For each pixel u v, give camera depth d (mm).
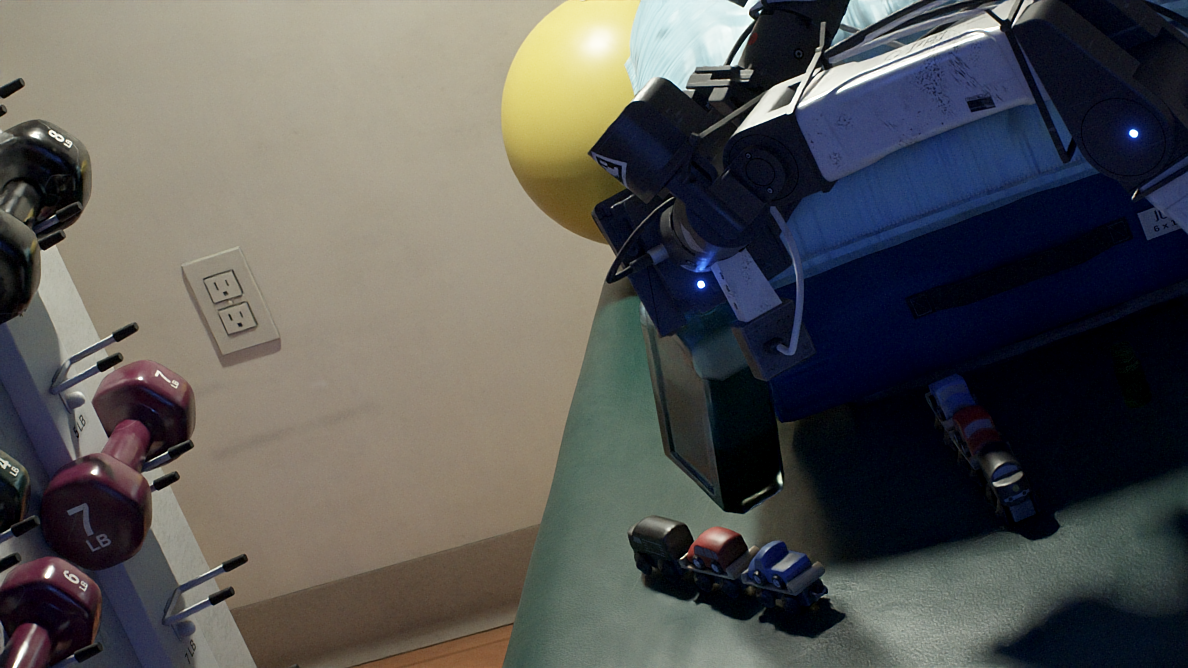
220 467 3888
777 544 2608
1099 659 2399
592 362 3174
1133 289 2816
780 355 2387
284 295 3783
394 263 3751
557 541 2870
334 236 3745
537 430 3820
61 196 2755
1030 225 2759
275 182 3725
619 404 3058
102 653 2763
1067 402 2751
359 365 3811
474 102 3657
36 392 2725
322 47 3649
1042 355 2839
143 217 3762
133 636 2815
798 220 2726
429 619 3939
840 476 2782
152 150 3725
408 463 3857
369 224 3734
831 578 2640
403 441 3846
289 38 3649
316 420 3847
